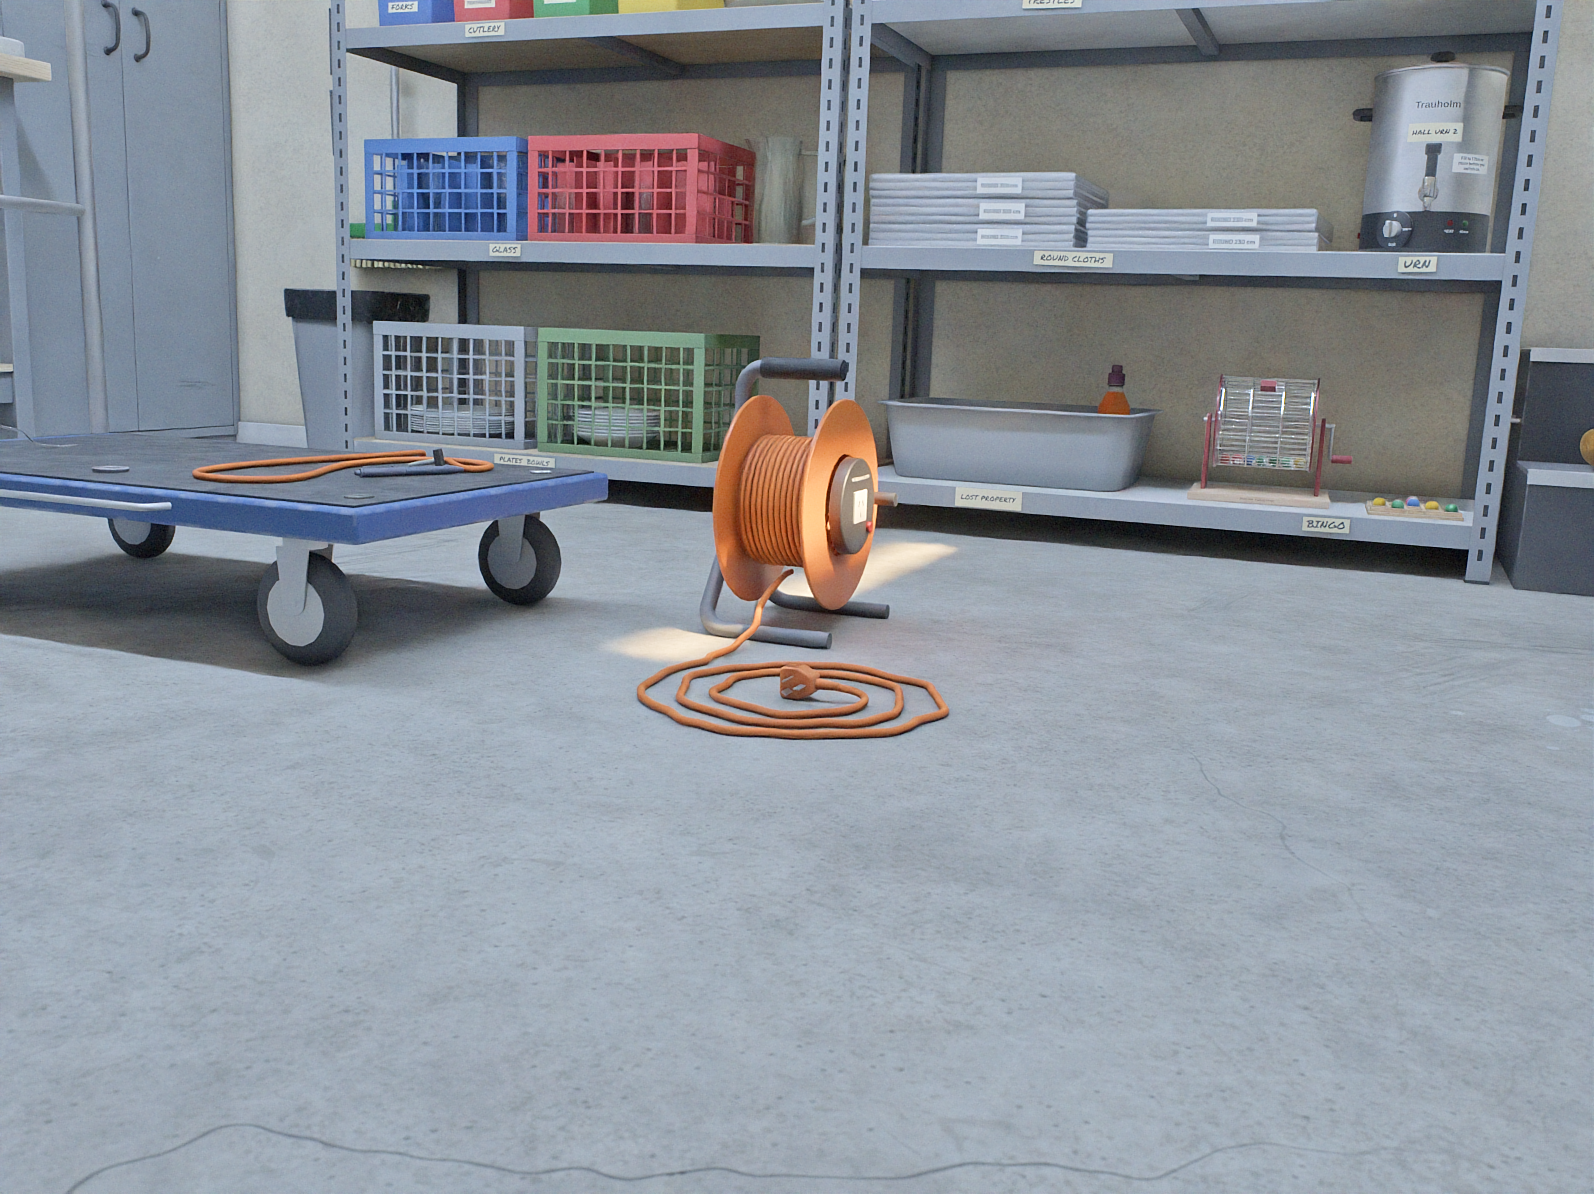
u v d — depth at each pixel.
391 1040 0.768
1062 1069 0.764
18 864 0.991
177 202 3.777
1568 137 2.735
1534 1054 0.800
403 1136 0.679
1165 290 3.059
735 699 1.472
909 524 2.965
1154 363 3.091
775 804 1.176
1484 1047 0.806
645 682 1.529
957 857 1.071
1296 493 2.716
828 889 1.000
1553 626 2.094
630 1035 0.784
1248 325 3.006
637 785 1.211
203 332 3.906
